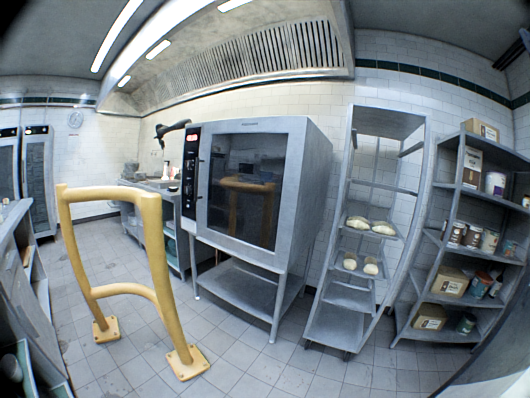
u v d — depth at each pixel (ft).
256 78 5.054
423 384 1.770
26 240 1.551
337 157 4.639
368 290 3.416
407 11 2.044
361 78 3.928
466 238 2.388
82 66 3.594
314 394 2.186
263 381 2.466
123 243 6.399
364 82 3.919
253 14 3.088
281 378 2.571
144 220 1.703
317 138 2.990
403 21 2.477
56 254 3.580
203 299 4.628
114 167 8.500
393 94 3.635
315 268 5.365
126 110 7.923
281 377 2.595
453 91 2.733
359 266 3.091
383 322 4.110
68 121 4.725
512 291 1.394
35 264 1.775
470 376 0.777
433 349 2.643
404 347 3.036
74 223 6.281
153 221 1.743
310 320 3.133
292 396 2.153
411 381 1.982
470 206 3.038
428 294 2.782
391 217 3.879
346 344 2.968
